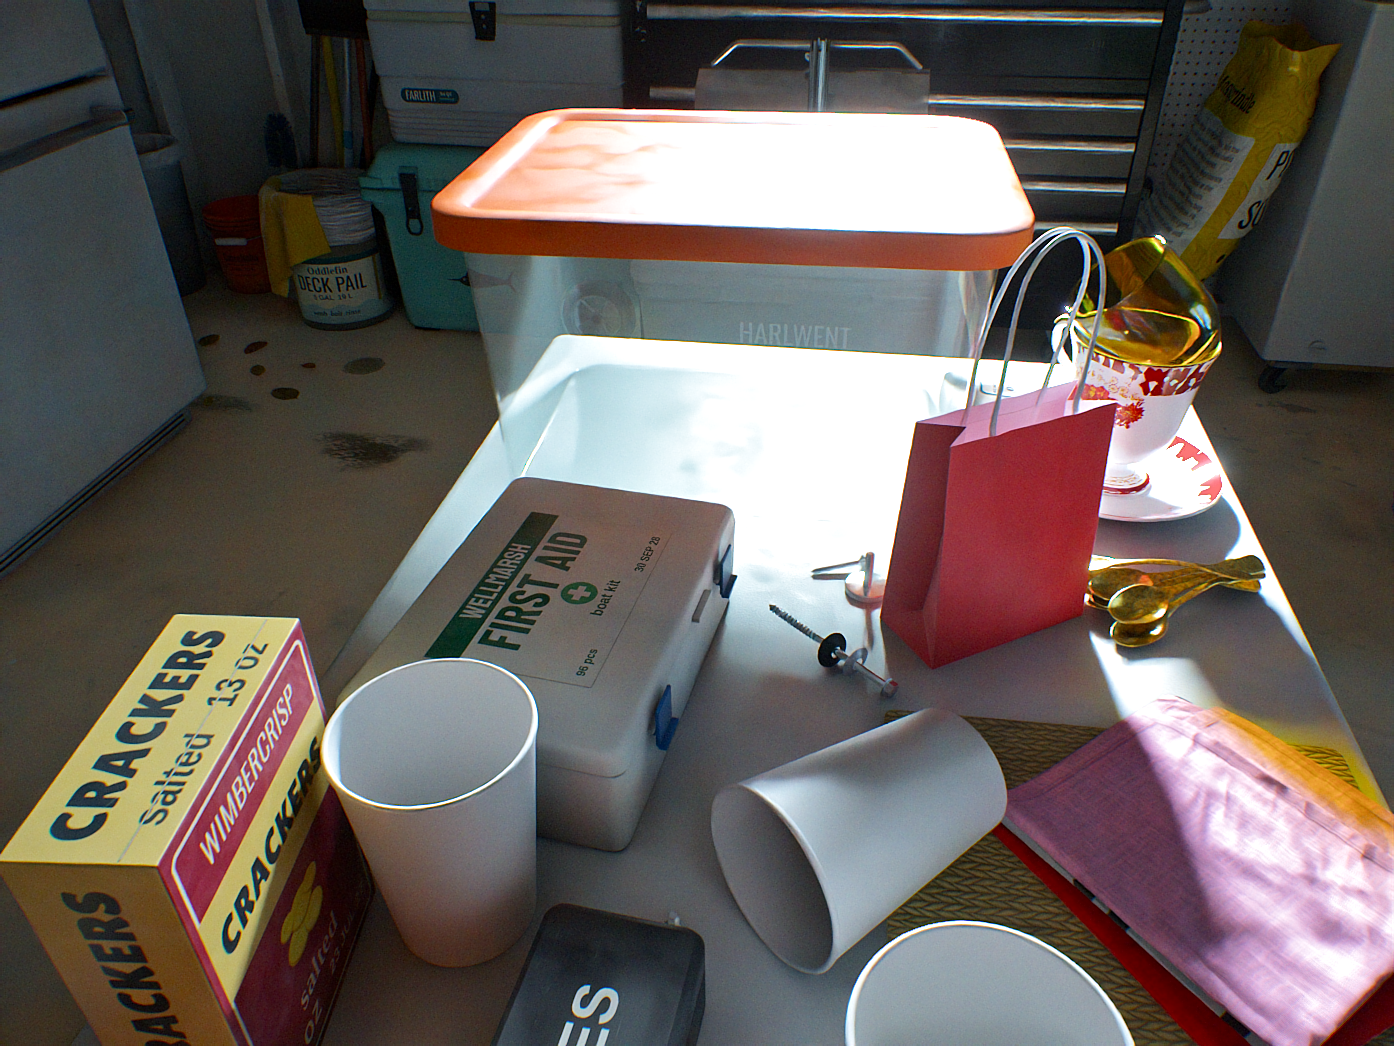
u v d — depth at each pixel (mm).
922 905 491
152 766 346
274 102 3147
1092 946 473
